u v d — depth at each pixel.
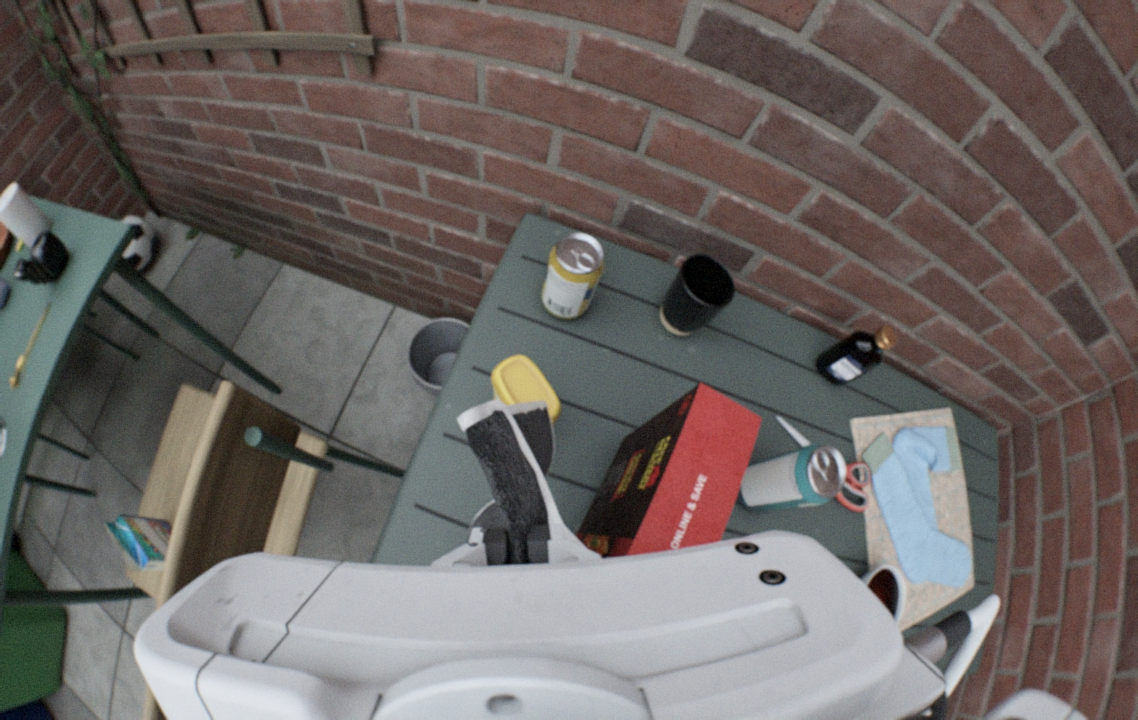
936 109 0.268
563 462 0.488
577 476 0.483
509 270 0.582
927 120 0.285
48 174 0.706
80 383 0.945
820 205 0.449
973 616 0.064
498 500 0.160
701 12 0.312
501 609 0.096
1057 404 0.465
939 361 0.571
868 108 0.314
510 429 0.188
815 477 0.358
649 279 0.603
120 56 0.466
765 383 0.558
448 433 0.486
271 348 1.107
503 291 0.568
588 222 0.650
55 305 0.355
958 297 0.443
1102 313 0.271
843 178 0.400
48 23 0.328
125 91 0.599
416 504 0.449
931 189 0.344
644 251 0.664
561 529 0.161
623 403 0.524
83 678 0.550
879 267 0.483
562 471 0.483
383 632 0.084
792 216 0.488
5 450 0.260
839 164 0.388
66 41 0.426
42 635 0.476
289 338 1.127
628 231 0.638
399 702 0.056
